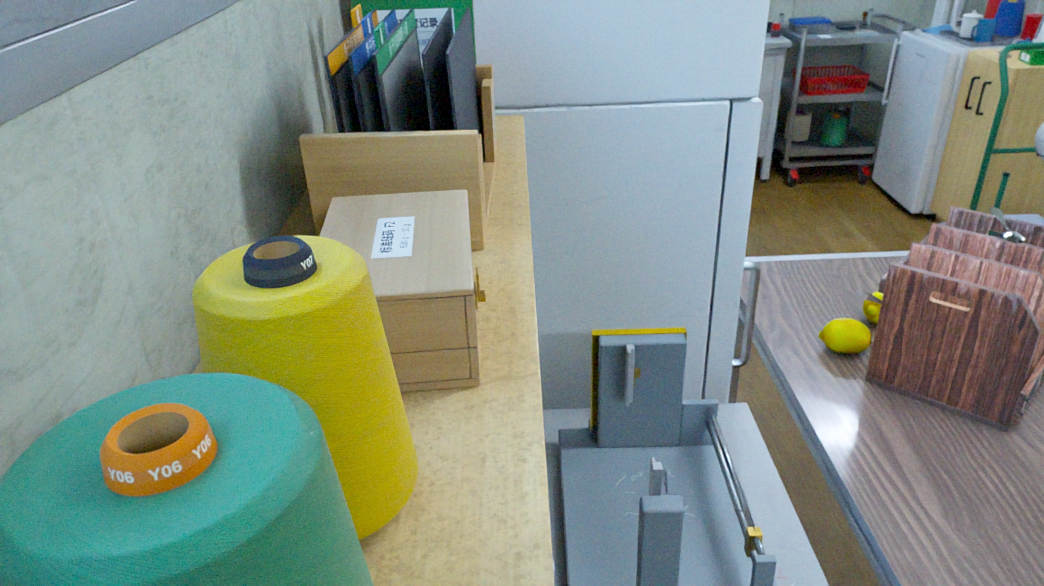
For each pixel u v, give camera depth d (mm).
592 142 1292
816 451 1456
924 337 1441
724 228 1375
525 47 1217
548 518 462
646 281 1418
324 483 285
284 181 875
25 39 428
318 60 1049
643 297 1434
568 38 1212
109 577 236
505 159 1021
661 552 955
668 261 1400
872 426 1432
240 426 294
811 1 4476
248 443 285
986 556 1169
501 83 1243
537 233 1369
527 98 1255
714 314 1459
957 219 1642
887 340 1491
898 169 4162
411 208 669
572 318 1453
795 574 1118
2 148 405
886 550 1182
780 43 4191
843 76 4307
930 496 1276
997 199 3233
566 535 1148
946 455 1360
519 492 481
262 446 282
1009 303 1323
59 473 274
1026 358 1339
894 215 4135
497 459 508
